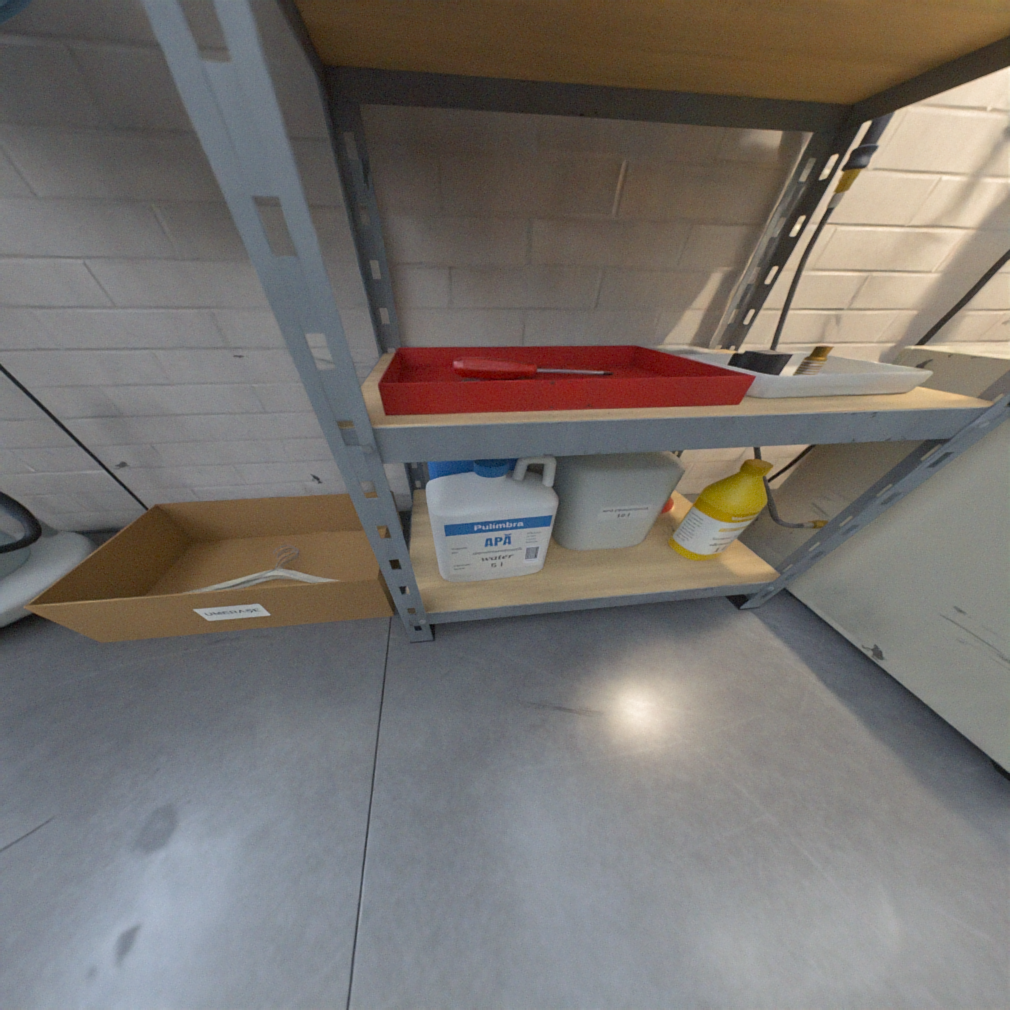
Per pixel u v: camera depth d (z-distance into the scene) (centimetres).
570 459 55.7
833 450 57.5
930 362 45.1
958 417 34.5
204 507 75.8
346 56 35.9
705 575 60.8
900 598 50.8
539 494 48.1
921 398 36.4
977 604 43.3
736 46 34.0
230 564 76.5
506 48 34.6
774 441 34.0
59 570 64.5
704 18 30.6
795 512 64.9
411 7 29.7
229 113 14.8
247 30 13.4
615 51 34.9
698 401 32.7
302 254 18.7
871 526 53.4
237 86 14.3
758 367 39.1
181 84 14.1
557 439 30.6
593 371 43.0
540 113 41.8
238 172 16.2
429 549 66.4
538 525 49.7
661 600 59.9
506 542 51.6
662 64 36.8
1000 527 40.8
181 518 77.4
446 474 61.2
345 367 23.5
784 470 79.8
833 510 58.4
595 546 65.1
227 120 15.0
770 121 44.7
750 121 44.4
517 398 30.2
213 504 75.4
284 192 16.8
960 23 30.9
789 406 33.4
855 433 34.5
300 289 19.9
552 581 59.3
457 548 50.7
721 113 43.6
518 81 39.8
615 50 34.7
